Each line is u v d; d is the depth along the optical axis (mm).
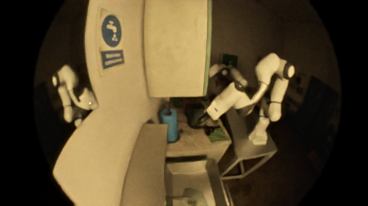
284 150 1055
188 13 283
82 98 76
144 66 372
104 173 84
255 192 593
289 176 476
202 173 624
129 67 241
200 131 822
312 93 833
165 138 284
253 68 2286
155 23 290
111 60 150
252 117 932
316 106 666
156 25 295
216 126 878
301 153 695
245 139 664
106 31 109
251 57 2125
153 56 356
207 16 298
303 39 848
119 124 184
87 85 86
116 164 132
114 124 164
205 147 668
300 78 1389
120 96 199
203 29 321
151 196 114
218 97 423
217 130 826
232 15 1571
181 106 1197
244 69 2286
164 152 235
